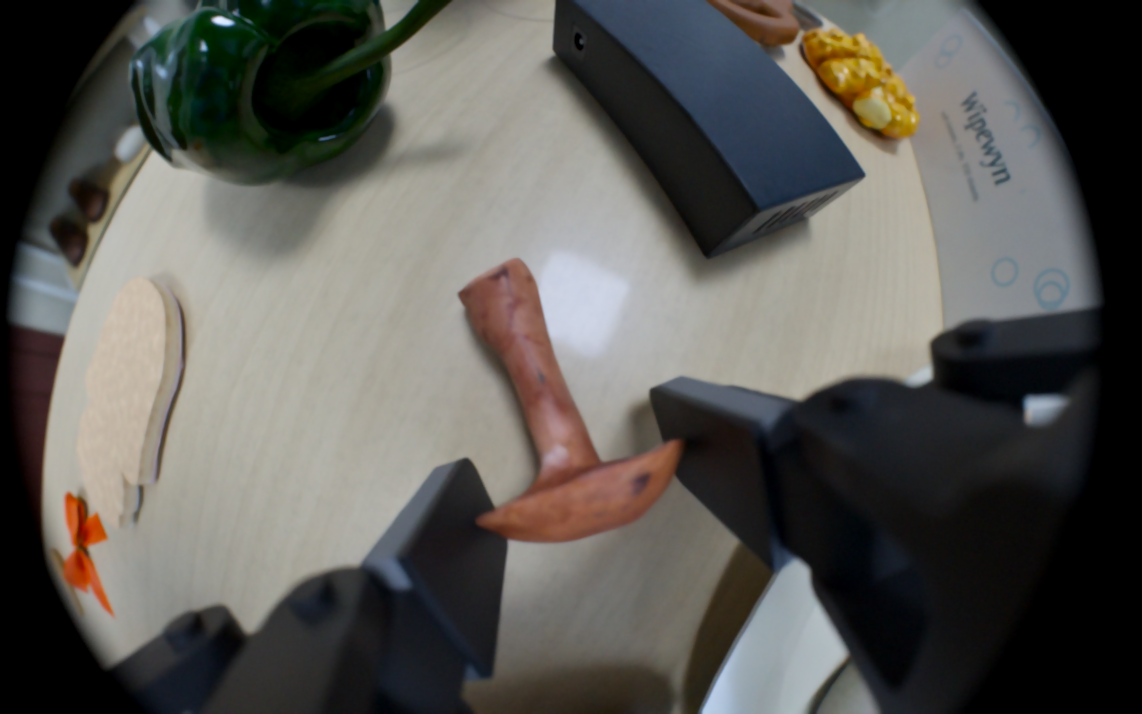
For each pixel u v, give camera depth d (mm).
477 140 85
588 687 65
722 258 83
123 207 75
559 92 89
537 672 65
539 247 81
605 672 66
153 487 62
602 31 64
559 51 87
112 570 51
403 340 75
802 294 84
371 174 81
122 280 70
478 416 74
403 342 75
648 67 60
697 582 71
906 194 98
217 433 68
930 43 73
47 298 270
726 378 79
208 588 59
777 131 60
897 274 90
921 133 98
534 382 58
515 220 81
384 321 76
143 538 58
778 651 57
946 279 89
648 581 70
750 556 72
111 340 58
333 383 73
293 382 72
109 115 267
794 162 58
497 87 88
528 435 74
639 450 75
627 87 70
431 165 83
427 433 73
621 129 84
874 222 92
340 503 69
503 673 64
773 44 95
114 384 57
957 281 82
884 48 609
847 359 82
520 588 69
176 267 73
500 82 89
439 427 73
